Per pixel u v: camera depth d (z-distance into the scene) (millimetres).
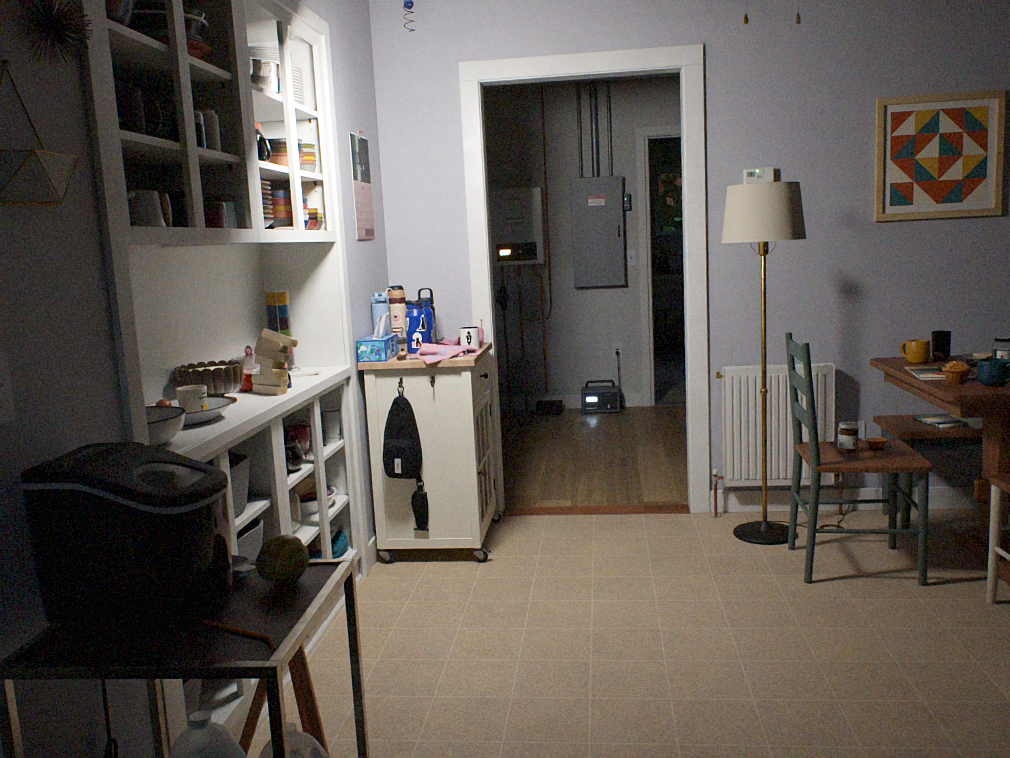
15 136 1513
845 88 3779
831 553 3534
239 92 2465
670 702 2473
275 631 1445
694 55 3808
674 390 7384
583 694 2541
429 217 4062
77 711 1634
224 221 2376
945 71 3726
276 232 2708
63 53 1658
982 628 2823
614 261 6495
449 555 3734
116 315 1788
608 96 6402
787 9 3755
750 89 3822
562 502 4404
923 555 3154
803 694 2479
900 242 3854
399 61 3966
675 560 3545
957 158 3765
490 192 6419
